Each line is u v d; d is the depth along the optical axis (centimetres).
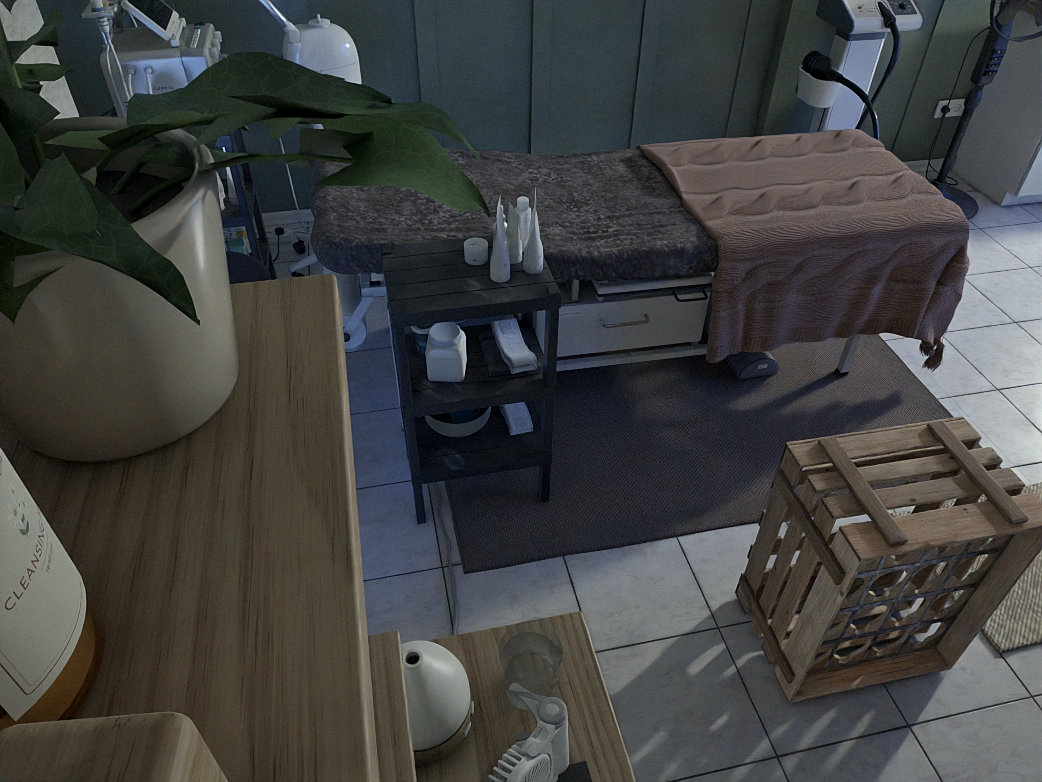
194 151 25.6
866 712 180.0
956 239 230.8
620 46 327.3
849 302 237.4
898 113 369.1
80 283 21.4
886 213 228.0
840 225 223.1
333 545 24.5
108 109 299.8
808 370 271.7
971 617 176.6
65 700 19.8
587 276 212.3
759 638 194.0
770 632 182.3
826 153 259.9
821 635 160.8
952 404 260.5
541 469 217.5
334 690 20.9
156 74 225.6
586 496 227.2
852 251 224.7
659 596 202.8
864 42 315.0
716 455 240.3
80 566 23.7
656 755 172.0
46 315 21.7
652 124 354.1
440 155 27.7
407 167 26.8
